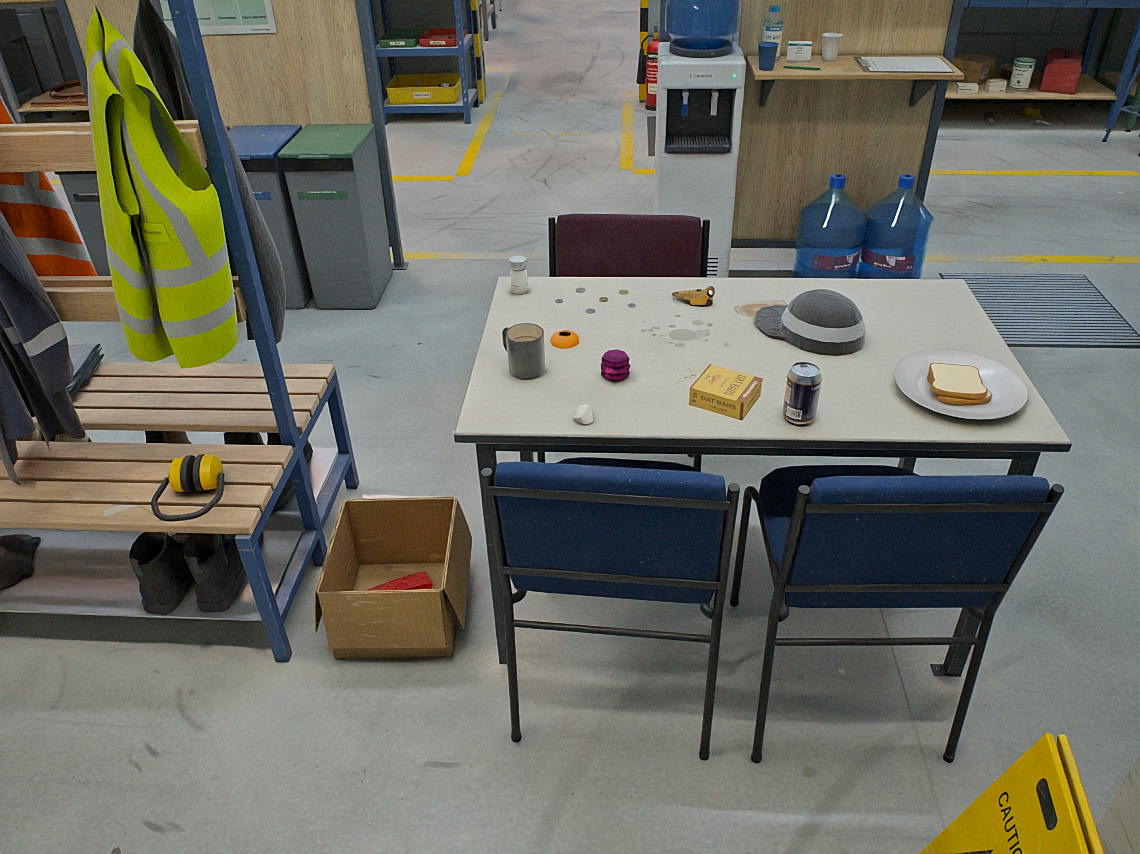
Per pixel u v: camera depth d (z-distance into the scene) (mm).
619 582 1736
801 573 1658
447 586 2136
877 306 2156
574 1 9319
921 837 1827
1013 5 5121
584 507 1583
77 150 1820
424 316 3719
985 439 1711
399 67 6143
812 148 3690
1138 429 2960
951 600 1714
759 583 2430
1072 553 2491
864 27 3406
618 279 2306
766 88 3479
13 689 2188
